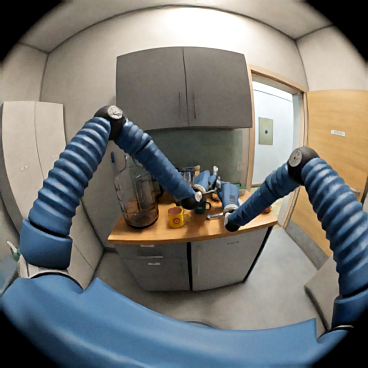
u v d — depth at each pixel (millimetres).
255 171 3076
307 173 194
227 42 661
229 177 1207
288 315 485
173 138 1035
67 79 641
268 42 590
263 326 503
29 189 476
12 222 390
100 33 457
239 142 1080
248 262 862
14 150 296
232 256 792
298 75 738
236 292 945
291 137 2735
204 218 787
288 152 2913
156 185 1187
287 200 1590
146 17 456
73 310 67
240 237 716
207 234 653
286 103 2338
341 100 343
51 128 671
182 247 698
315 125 852
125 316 94
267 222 668
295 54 587
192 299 945
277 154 2923
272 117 2521
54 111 652
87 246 1136
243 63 546
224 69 574
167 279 851
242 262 847
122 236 655
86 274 950
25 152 414
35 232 98
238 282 1052
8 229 313
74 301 85
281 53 635
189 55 527
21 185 393
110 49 608
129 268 774
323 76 447
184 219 728
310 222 1081
